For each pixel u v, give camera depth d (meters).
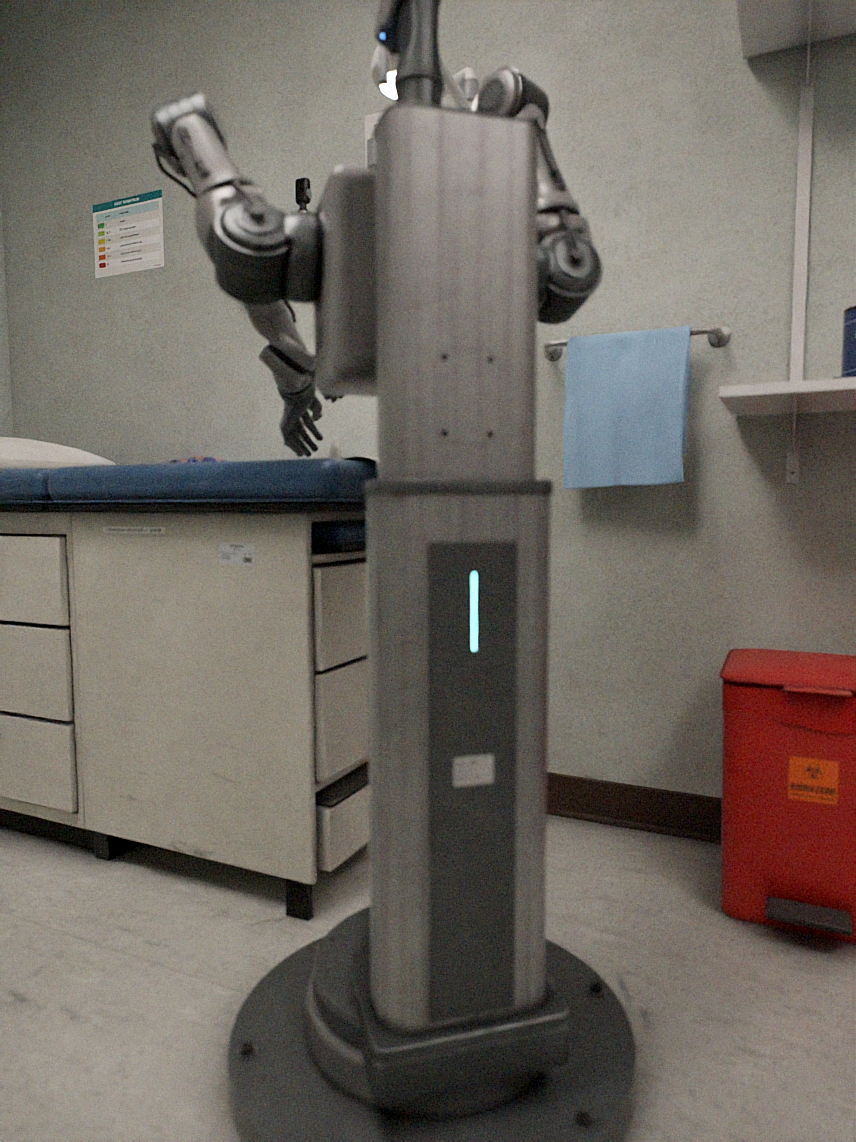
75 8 2.302
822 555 1.569
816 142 1.514
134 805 1.542
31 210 2.448
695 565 1.676
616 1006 1.072
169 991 1.183
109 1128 0.923
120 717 1.539
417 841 0.837
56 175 2.390
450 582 0.820
